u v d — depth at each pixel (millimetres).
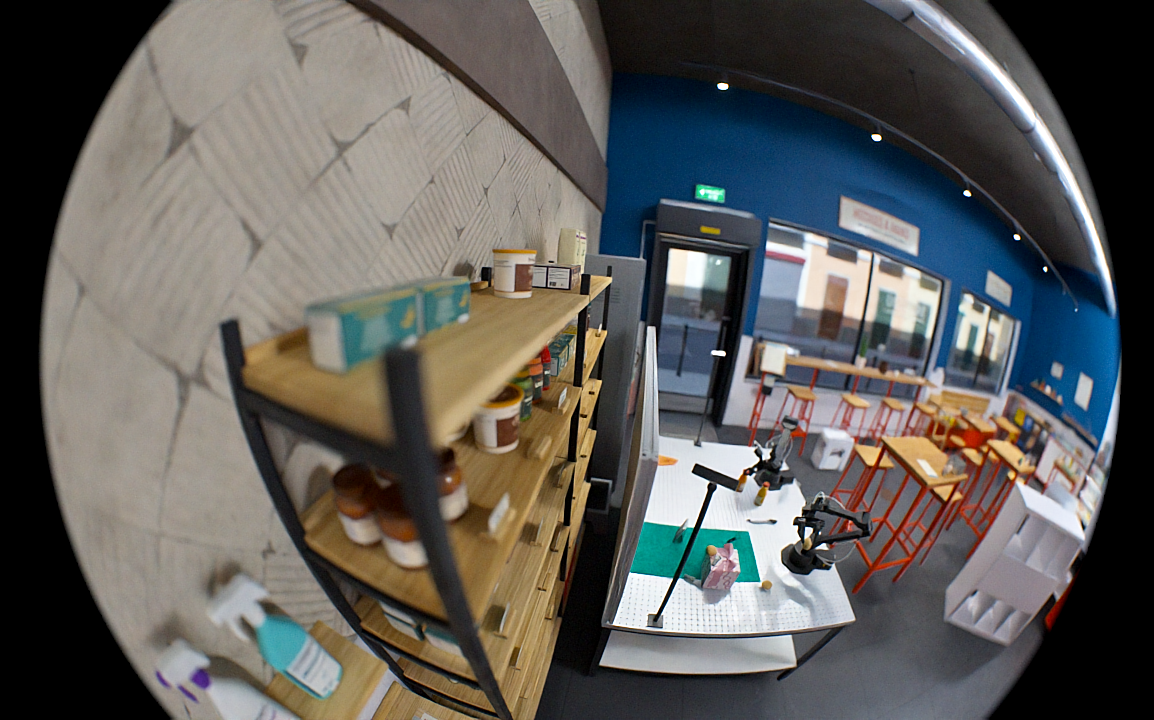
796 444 3565
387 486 373
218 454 236
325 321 274
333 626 392
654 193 3400
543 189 1442
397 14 306
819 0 926
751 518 1524
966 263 2532
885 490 2506
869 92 1738
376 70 366
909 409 3429
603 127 2916
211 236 201
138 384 117
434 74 517
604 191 3330
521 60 822
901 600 1217
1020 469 836
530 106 999
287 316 355
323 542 358
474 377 319
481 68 630
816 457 3094
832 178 2875
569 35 1303
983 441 2758
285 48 178
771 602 1005
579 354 1002
